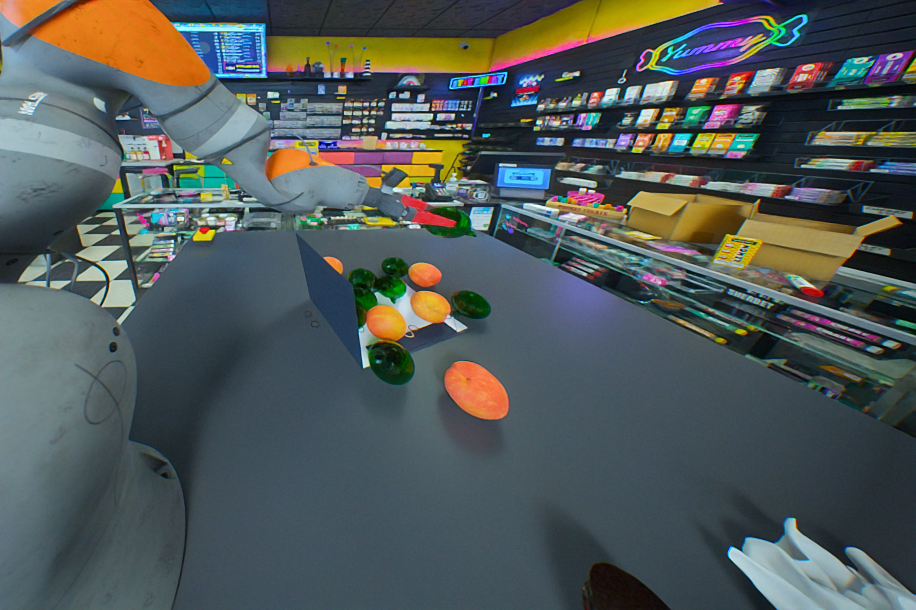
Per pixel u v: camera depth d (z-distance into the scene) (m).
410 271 0.746
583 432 0.378
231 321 0.601
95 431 0.151
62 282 1.860
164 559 0.246
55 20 0.225
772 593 0.241
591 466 0.340
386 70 3.488
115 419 0.167
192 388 0.443
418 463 0.343
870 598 0.232
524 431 0.379
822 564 0.253
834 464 0.342
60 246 2.176
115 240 2.587
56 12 0.218
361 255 0.925
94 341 0.171
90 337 0.171
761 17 1.468
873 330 0.479
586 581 0.252
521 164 1.355
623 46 2.106
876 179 1.212
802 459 0.347
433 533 0.283
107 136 0.244
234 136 0.354
